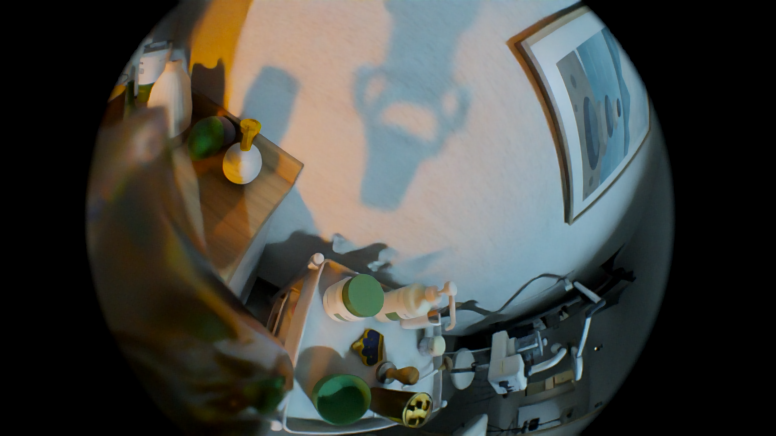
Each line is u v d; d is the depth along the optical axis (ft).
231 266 0.516
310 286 1.046
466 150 0.795
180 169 0.436
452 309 0.769
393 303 1.015
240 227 0.629
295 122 0.764
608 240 1.052
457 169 0.882
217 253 0.490
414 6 0.314
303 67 0.552
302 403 0.460
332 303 0.864
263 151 0.828
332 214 1.225
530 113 0.553
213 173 0.606
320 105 0.702
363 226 1.281
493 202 0.999
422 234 1.282
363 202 1.120
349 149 0.870
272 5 0.234
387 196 1.068
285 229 1.422
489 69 0.471
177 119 0.318
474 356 5.606
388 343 1.080
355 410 0.510
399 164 0.908
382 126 0.768
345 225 1.293
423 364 1.125
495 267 1.568
